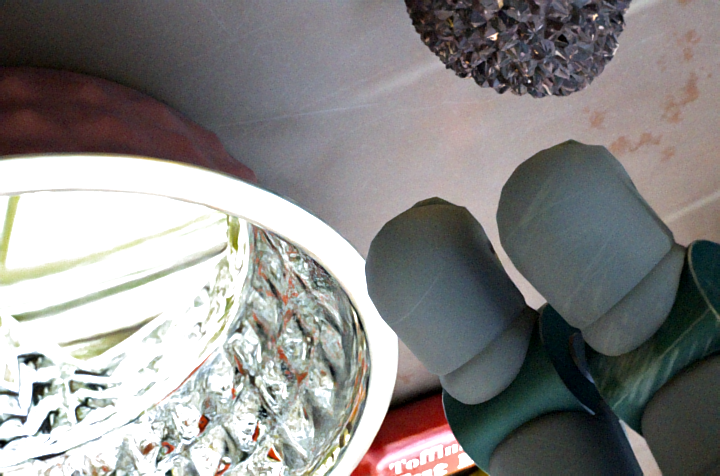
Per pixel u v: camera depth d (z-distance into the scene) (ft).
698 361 0.303
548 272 0.315
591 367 0.326
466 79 0.886
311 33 0.786
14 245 0.800
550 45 0.675
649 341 0.311
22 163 0.533
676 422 0.299
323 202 0.926
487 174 0.987
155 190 0.579
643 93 0.991
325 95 0.837
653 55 0.957
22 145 0.587
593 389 0.354
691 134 1.068
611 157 0.326
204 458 0.973
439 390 1.233
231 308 0.954
